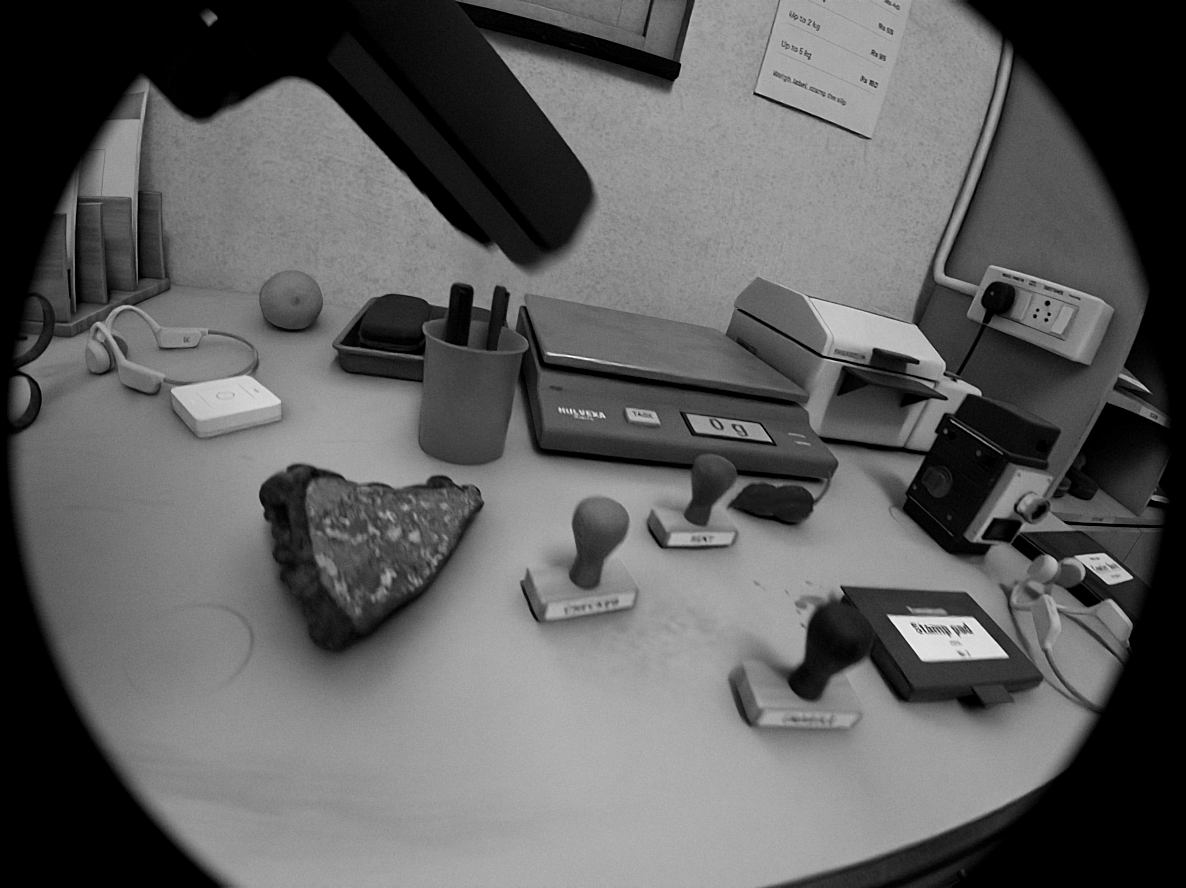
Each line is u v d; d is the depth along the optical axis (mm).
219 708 181
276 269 659
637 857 170
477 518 331
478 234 73
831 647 212
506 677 230
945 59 668
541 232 66
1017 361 690
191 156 569
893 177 750
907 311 874
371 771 177
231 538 263
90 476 272
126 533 243
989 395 731
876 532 437
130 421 332
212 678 191
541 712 218
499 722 209
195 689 184
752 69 644
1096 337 561
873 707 257
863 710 233
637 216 717
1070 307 574
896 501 507
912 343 595
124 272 512
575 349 486
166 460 305
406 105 56
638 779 199
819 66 650
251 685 194
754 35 623
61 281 396
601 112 642
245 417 357
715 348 628
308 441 366
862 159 729
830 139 707
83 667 172
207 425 335
